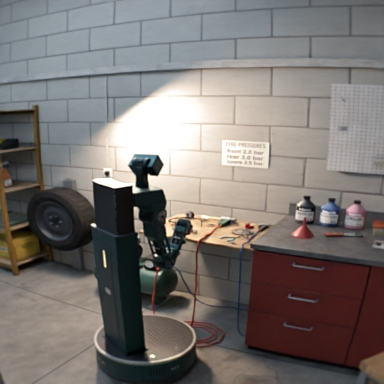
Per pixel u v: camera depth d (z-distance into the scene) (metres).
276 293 2.074
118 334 1.945
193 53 2.562
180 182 2.879
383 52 2.056
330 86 2.249
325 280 1.933
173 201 2.950
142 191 1.782
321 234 2.178
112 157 3.085
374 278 1.817
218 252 2.900
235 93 2.520
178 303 2.953
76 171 3.290
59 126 3.245
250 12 2.316
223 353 2.294
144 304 2.929
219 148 2.676
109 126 3.019
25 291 3.066
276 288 2.066
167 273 2.816
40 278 3.330
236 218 2.762
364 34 2.069
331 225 2.298
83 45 2.926
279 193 2.578
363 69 2.135
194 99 2.655
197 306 2.907
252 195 2.665
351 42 2.117
